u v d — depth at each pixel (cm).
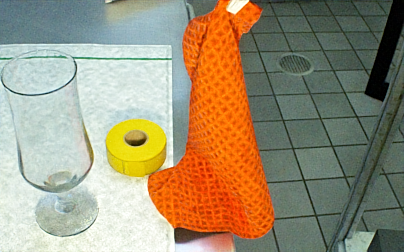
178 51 80.8
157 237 54.7
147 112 69.4
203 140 54.0
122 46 80.4
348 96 216.2
